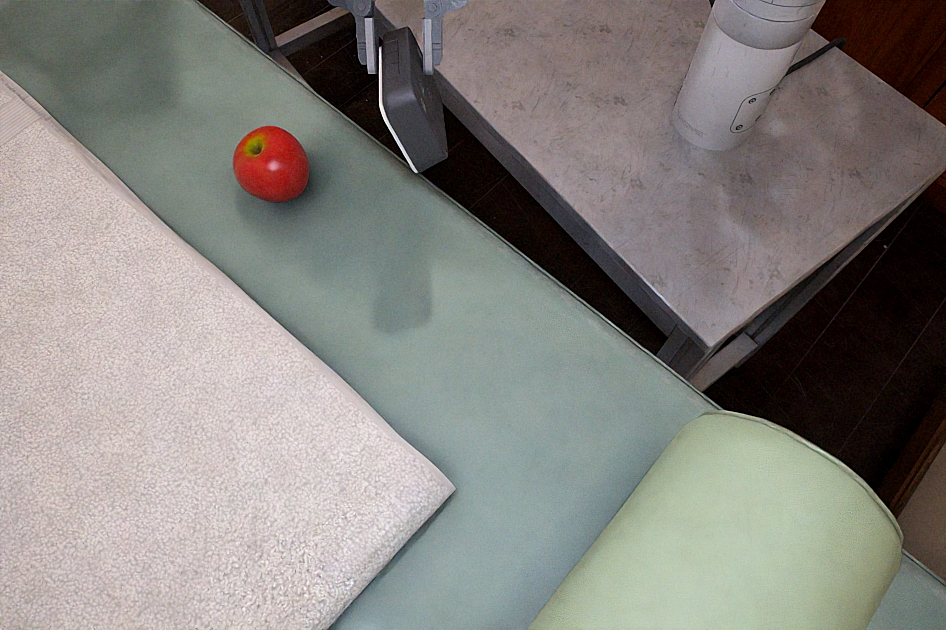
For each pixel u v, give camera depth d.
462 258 0.605
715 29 0.616
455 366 0.557
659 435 0.529
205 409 0.521
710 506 0.375
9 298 0.566
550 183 0.705
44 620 0.453
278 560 0.469
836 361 1.328
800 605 0.344
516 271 0.598
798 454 0.380
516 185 1.528
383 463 0.497
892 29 1.276
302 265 0.602
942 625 0.467
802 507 0.363
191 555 0.472
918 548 0.953
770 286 0.647
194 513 0.485
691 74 0.679
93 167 0.625
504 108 0.752
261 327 0.549
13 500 0.490
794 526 0.358
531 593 0.478
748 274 0.653
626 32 0.806
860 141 0.728
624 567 0.374
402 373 0.554
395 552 0.477
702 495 0.381
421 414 0.538
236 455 0.504
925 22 1.227
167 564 0.469
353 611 0.473
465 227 0.621
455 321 0.576
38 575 0.466
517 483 0.513
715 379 1.166
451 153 1.571
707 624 0.339
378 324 0.575
